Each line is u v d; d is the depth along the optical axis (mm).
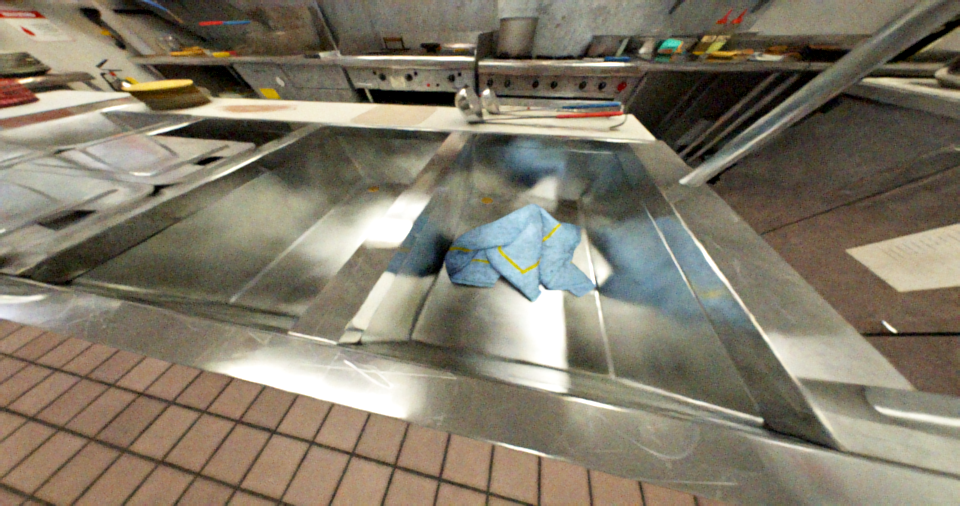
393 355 139
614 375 264
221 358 133
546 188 509
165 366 833
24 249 197
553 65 1043
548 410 113
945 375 524
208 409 738
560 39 1330
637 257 273
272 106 551
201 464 645
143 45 1408
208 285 311
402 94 1612
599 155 402
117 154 327
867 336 684
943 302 561
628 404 121
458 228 460
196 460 651
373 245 199
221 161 319
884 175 692
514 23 1164
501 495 598
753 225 1014
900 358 583
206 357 133
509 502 588
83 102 593
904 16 131
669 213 237
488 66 1094
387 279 189
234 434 692
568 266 370
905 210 642
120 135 317
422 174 292
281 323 207
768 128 192
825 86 161
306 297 347
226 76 1952
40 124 456
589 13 1209
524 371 188
